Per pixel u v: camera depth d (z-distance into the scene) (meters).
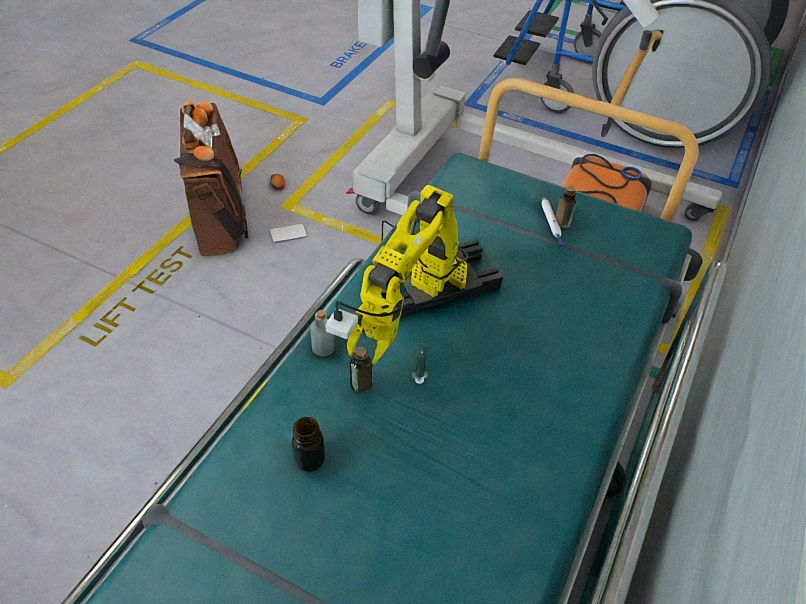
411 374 1.255
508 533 1.064
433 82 3.077
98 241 2.343
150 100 2.906
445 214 1.152
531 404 1.221
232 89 2.983
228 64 3.115
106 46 3.177
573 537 1.068
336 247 2.364
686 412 1.703
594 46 3.191
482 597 1.000
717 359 1.531
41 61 3.072
